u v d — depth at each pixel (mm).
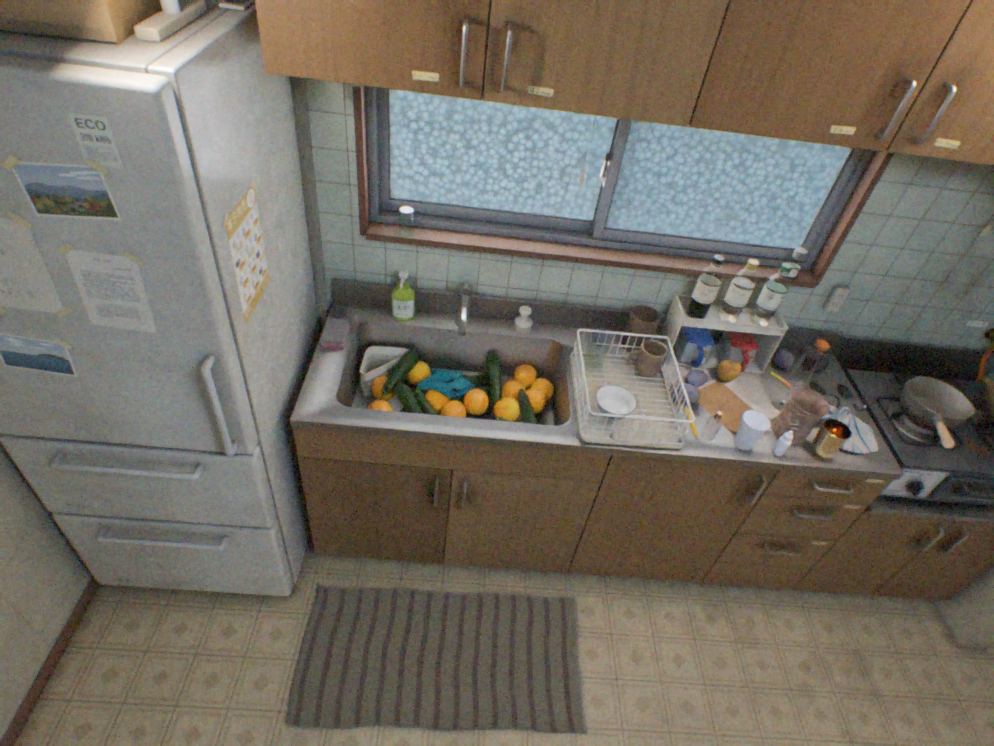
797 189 1822
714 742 1909
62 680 1821
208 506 1663
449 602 2129
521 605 2152
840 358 2166
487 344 2032
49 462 1539
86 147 977
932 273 1932
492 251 1868
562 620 2130
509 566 2155
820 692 2064
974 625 2181
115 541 1712
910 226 1820
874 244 1863
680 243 1939
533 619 2123
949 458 1821
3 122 952
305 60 1188
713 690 2026
